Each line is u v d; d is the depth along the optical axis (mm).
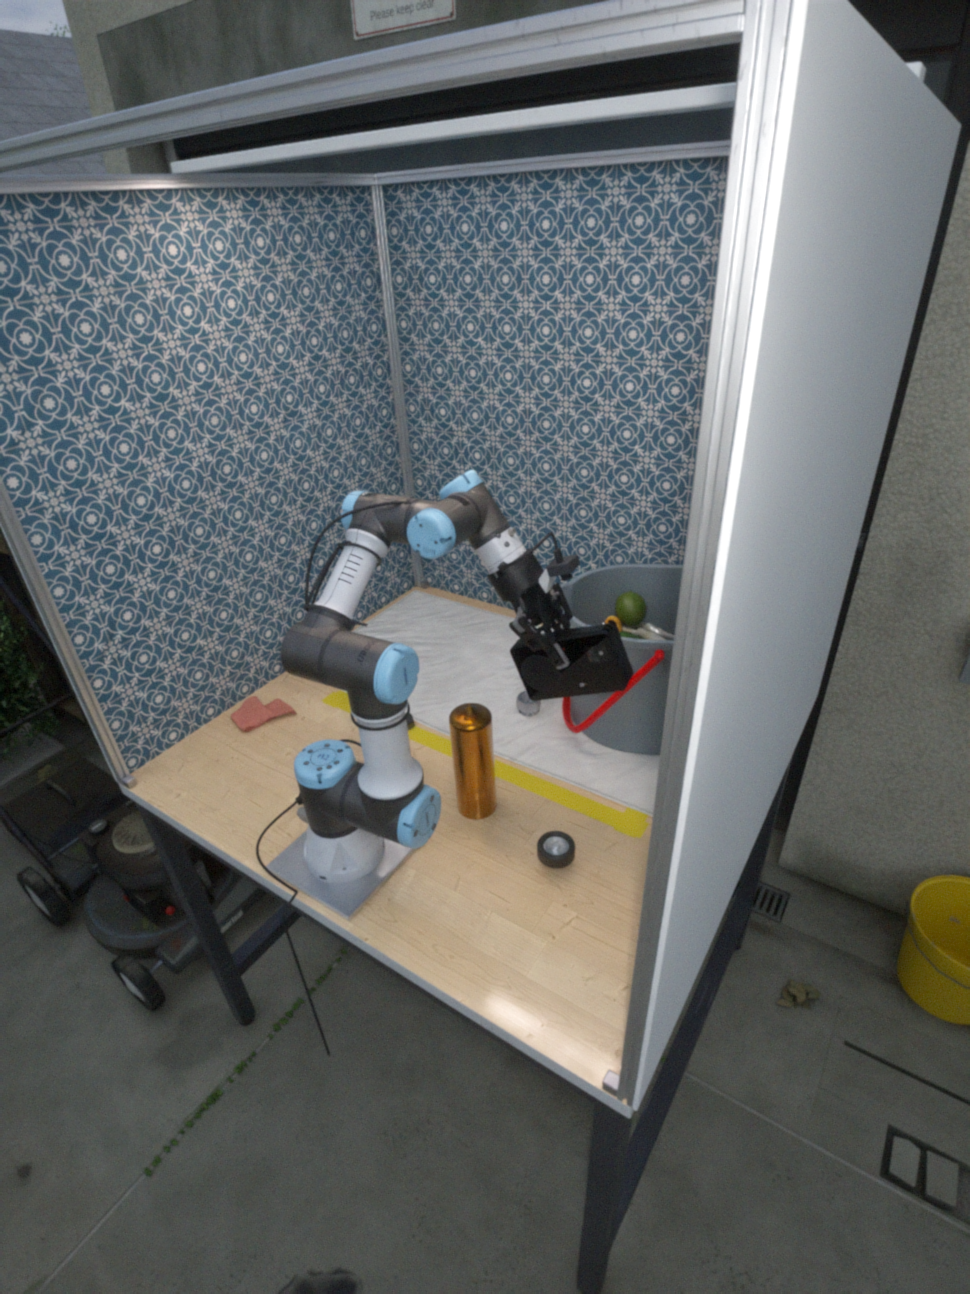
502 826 1167
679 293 1205
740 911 1719
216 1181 1462
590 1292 1241
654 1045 751
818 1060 1614
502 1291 1287
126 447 1146
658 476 1392
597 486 1481
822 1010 1714
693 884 655
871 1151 1448
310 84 411
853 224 461
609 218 1209
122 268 1061
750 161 310
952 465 1355
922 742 1661
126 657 1250
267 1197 1434
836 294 473
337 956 1913
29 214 938
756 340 340
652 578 1392
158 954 1824
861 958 1827
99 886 2007
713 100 654
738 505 394
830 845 1956
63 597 1125
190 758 1354
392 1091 1606
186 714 1396
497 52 346
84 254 1010
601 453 1439
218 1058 1687
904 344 1004
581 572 1613
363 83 388
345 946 1938
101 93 2130
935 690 1584
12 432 997
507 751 1326
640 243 1201
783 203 313
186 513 1274
